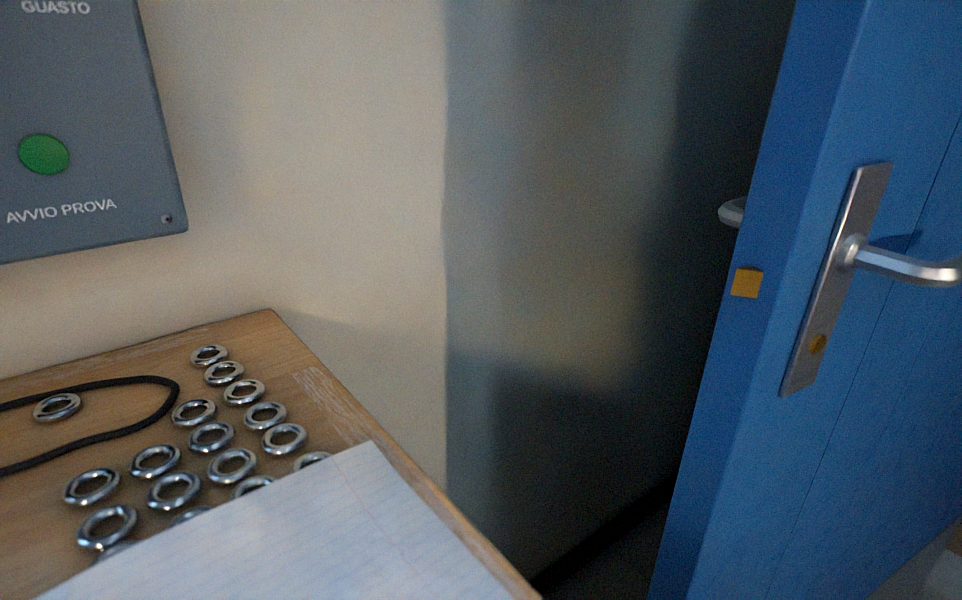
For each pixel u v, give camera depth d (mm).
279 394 433
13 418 403
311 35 501
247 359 479
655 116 853
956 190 439
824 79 308
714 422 430
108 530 314
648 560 1325
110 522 319
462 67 610
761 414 422
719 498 446
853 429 550
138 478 345
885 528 811
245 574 287
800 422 469
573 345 951
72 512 325
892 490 738
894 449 659
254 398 418
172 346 497
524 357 878
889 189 379
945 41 337
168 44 438
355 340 660
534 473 1031
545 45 670
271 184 529
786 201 342
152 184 392
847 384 490
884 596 1043
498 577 290
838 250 366
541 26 656
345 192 580
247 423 390
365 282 638
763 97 1030
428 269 689
